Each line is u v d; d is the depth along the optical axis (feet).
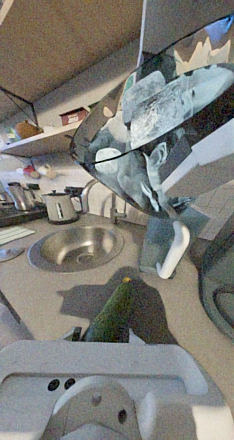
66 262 1.569
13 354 0.317
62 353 0.332
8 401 0.217
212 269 0.820
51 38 1.096
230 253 0.703
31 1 0.872
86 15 0.935
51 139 1.549
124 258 1.142
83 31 1.036
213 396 0.234
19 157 2.967
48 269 0.959
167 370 0.303
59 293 0.766
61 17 0.952
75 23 0.985
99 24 0.986
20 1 0.874
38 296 0.741
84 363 0.306
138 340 0.436
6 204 3.126
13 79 1.567
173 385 0.273
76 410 0.207
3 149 2.197
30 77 1.527
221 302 0.693
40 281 0.850
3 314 2.483
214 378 0.451
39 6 0.896
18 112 2.348
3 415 0.198
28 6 0.898
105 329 0.471
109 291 0.793
